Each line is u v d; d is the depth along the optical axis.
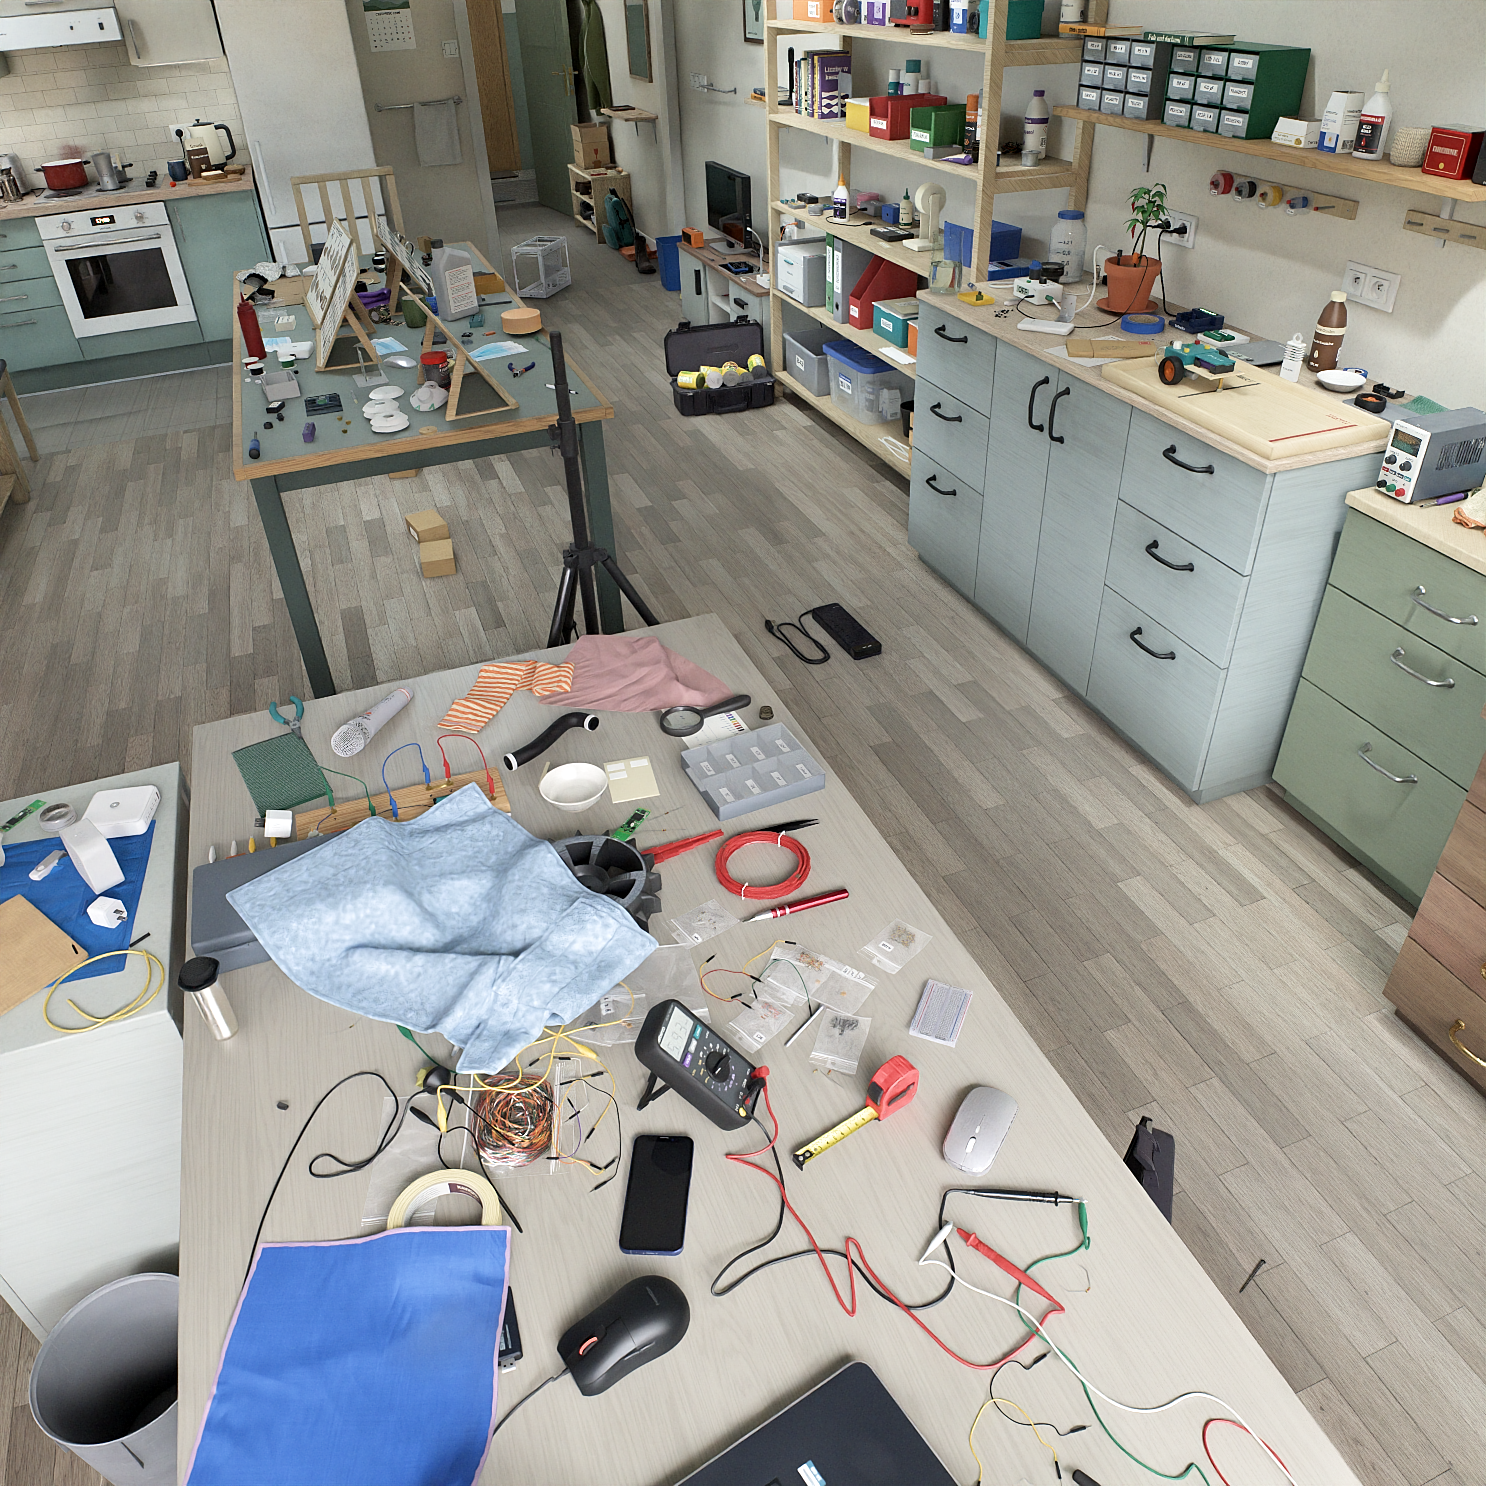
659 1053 1.154
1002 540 3.301
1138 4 3.060
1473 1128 2.022
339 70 5.431
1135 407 2.605
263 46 5.266
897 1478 0.914
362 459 2.947
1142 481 2.646
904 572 3.848
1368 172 2.310
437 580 3.915
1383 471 2.290
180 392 5.738
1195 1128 2.051
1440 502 2.257
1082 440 2.826
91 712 3.309
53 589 3.973
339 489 4.606
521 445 3.131
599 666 1.991
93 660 3.556
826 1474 0.919
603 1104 1.247
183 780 1.889
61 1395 1.528
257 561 4.091
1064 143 3.497
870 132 4.009
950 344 3.310
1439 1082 2.107
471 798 1.644
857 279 4.452
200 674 3.462
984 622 3.559
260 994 1.393
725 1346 1.026
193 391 5.741
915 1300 1.055
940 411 3.461
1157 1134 1.689
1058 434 2.915
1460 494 2.275
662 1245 1.101
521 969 1.343
